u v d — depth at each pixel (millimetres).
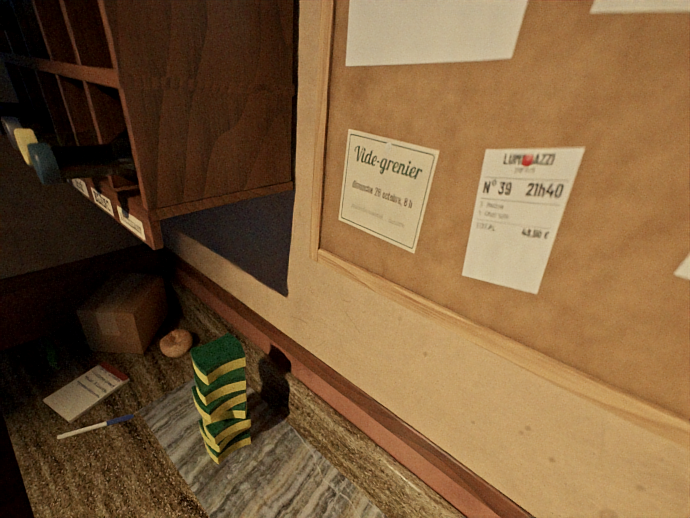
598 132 260
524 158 294
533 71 274
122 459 634
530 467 407
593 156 266
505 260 334
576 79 259
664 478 318
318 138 441
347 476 636
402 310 466
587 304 299
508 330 356
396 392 527
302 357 671
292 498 595
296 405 715
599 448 346
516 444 410
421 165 362
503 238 329
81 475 605
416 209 383
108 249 946
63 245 863
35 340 888
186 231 870
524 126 289
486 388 414
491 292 355
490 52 289
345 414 640
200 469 627
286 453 666
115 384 772
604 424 336
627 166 255
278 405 763
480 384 418
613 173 261
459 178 340
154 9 313
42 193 794
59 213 832
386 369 526
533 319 335
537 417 380
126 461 631
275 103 446
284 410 753
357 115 397
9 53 559
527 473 413
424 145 353
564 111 269
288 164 503
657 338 276
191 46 346
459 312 389
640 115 243
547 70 268
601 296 291
